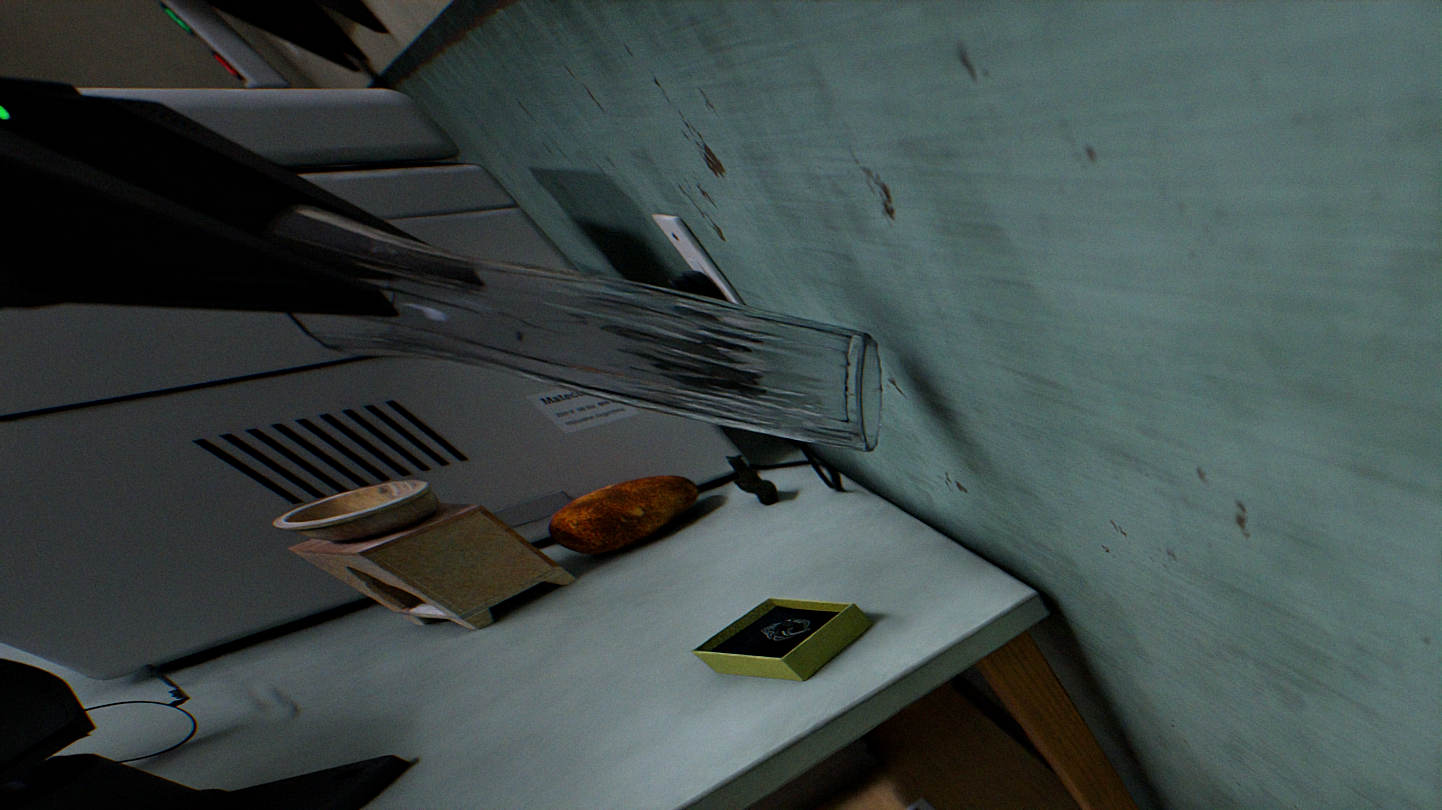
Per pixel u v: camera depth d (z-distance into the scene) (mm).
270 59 2088
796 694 496
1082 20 192
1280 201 184
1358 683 323
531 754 477
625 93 479
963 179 279
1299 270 194
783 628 521
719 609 598
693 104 415
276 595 620
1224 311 225
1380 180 162
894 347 454
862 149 317
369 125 581
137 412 554
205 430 574
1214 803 672
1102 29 189
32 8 1879
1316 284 193
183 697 520
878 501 740
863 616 548
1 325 514
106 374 542
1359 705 336
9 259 278
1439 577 236
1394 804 383
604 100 518
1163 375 271
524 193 1035
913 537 667
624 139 549
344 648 607
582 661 557
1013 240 282
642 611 608
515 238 647
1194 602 393
